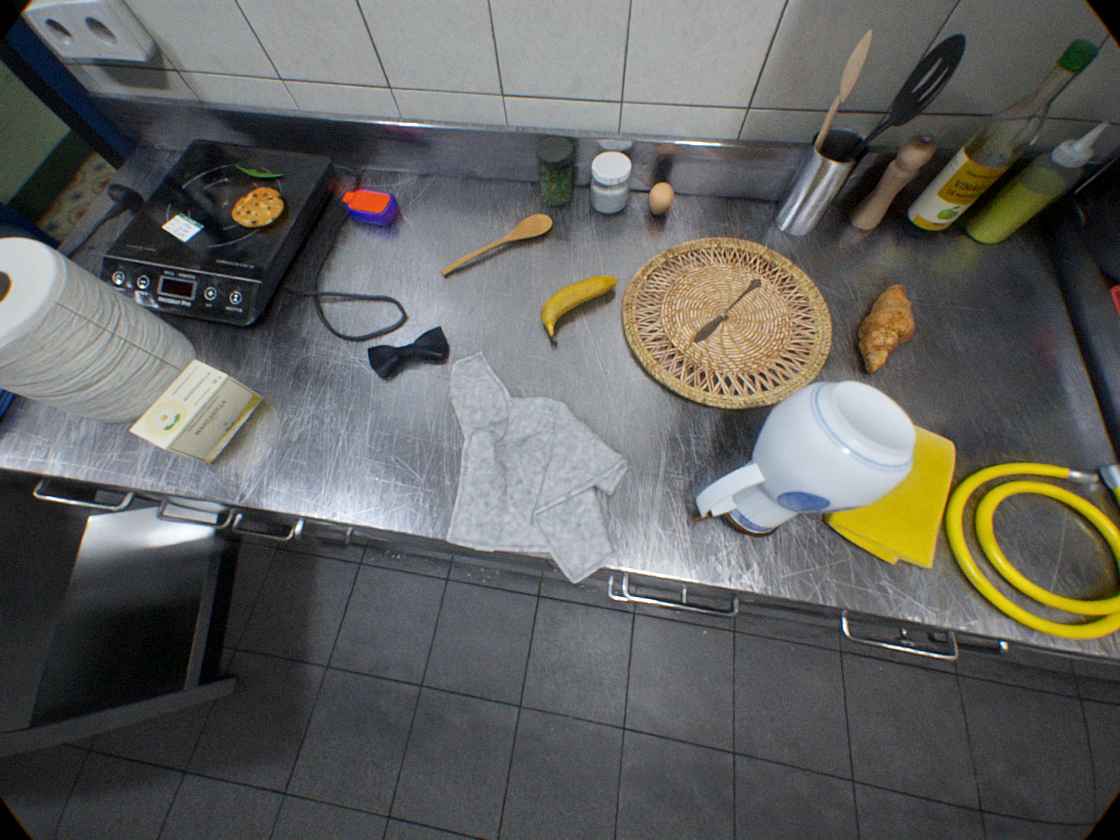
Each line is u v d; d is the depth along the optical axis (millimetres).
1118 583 535
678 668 1259
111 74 814
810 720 1199
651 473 613
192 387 614
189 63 768
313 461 644
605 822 1136
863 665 1242
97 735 1269
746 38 602
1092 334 651
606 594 1344
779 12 573
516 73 688
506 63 678
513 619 1329
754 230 773
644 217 797
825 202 698
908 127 673
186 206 773
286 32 694
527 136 759
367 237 810
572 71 672
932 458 580
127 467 654
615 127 740
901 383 647
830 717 1200
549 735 1212
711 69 641
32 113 2019
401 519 604
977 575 532
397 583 1385
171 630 1171
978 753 1160
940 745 1169
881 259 735
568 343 701
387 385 687
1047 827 1095
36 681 829
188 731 1260
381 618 1348
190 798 1201
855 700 1212
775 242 760
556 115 737
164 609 1193
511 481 614
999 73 598
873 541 550
